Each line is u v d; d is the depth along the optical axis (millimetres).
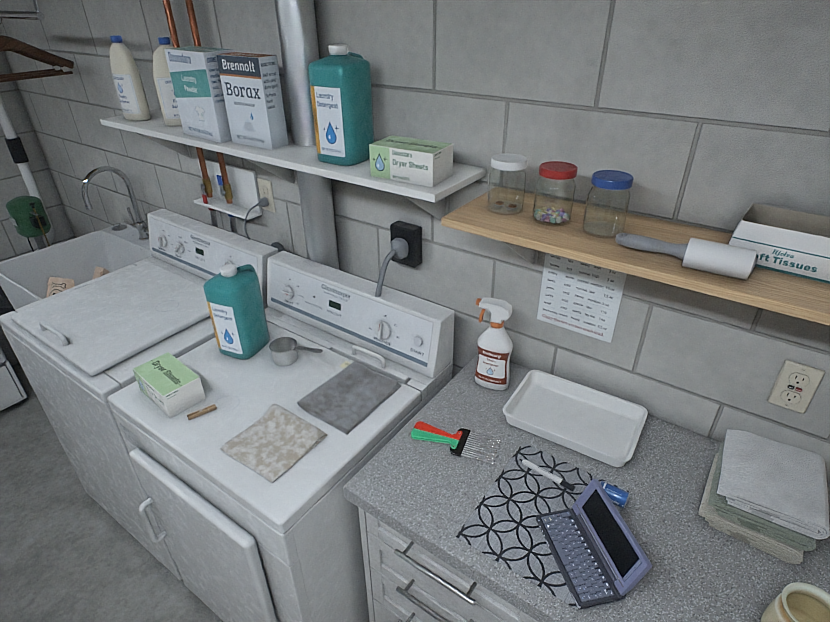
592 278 1264
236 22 1581
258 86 1391
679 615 909
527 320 1432
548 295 1357
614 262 947
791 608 904
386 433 1323
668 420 1312
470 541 1033
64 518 2150
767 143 947
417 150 1165
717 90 956
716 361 1176
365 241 1669
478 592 1097
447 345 1463
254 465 1189
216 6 1600
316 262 1692
